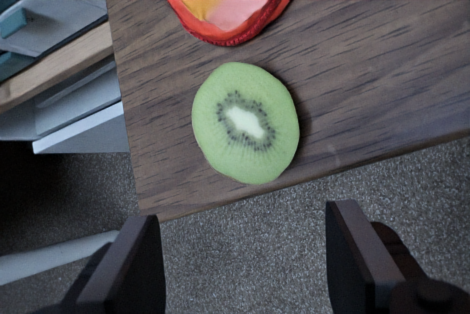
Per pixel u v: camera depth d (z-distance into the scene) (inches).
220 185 10.68
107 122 30.46
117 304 2.90
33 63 20.63
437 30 8.44
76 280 3.45
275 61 9.99
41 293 55.98
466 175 33.75
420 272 3.10
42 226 55.76
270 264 41.33
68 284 53.72
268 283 41.44
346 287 3.35
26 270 34.48
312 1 9.57
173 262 46.45
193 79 11.01
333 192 38.50
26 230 57.18
